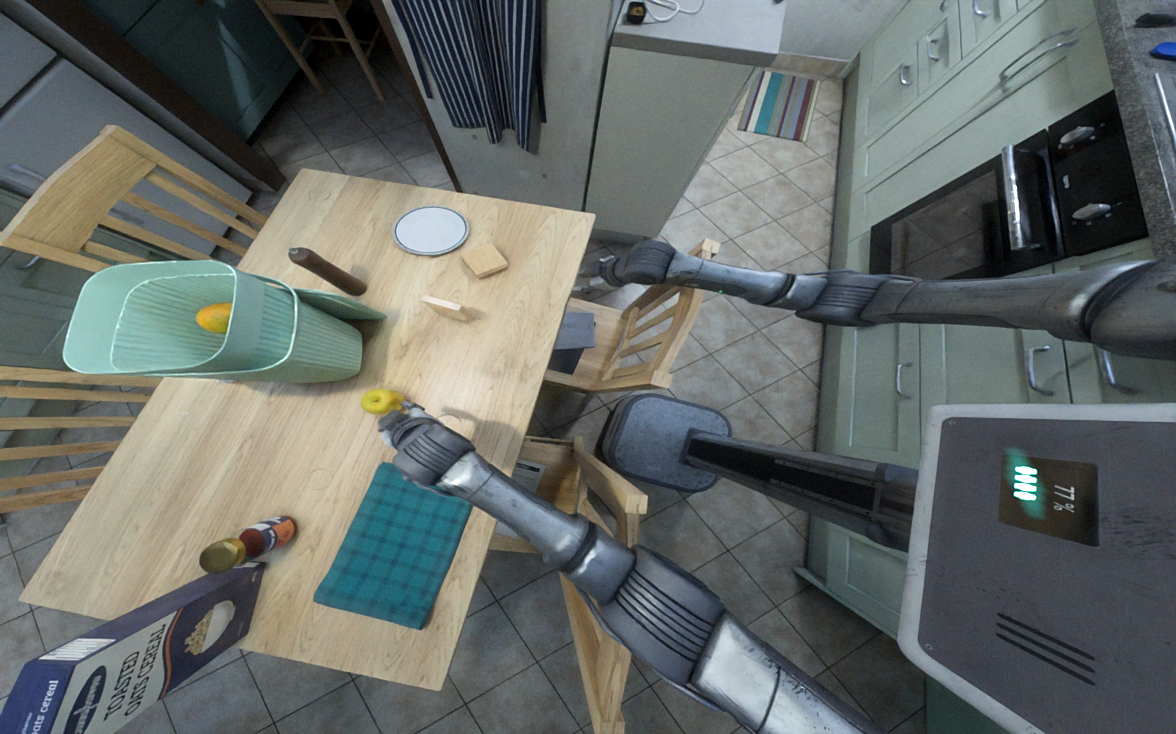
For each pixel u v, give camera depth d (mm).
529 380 656
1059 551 184
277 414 631
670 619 244
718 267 438
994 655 190
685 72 785
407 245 724
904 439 978
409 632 536
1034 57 945
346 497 592
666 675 227
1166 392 580
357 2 2011
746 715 203
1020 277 271
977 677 192
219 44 1454
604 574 273
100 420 715
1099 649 160
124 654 376
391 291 706
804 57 1882
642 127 952
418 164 1724
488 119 919
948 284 314
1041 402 725
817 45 1821
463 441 331
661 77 806
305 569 559
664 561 288
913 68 1379
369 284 710
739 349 1461
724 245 1610
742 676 216
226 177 1482
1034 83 931
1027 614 185
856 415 1162
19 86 932
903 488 431
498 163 1185
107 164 621
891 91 1474
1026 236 824
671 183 1149
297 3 1433
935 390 936
